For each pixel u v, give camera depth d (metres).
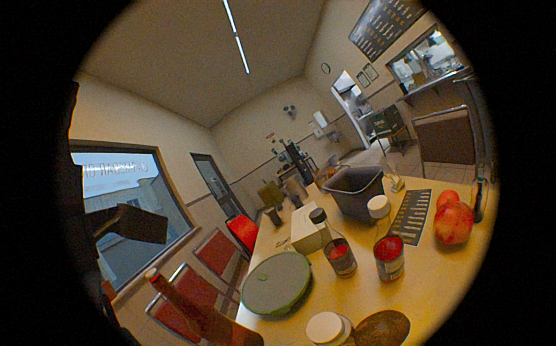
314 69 3.047
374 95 1.915
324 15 1.232
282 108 3.909
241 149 4.022
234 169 4.074
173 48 0.924
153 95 1.400
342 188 0.459
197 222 1.495
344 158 4.004
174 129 1.985
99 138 0.451
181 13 0.480
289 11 1.130
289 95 3.868
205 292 0.431
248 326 0.177
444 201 0.119
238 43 1.508
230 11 0.824
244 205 3.394
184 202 1.467
